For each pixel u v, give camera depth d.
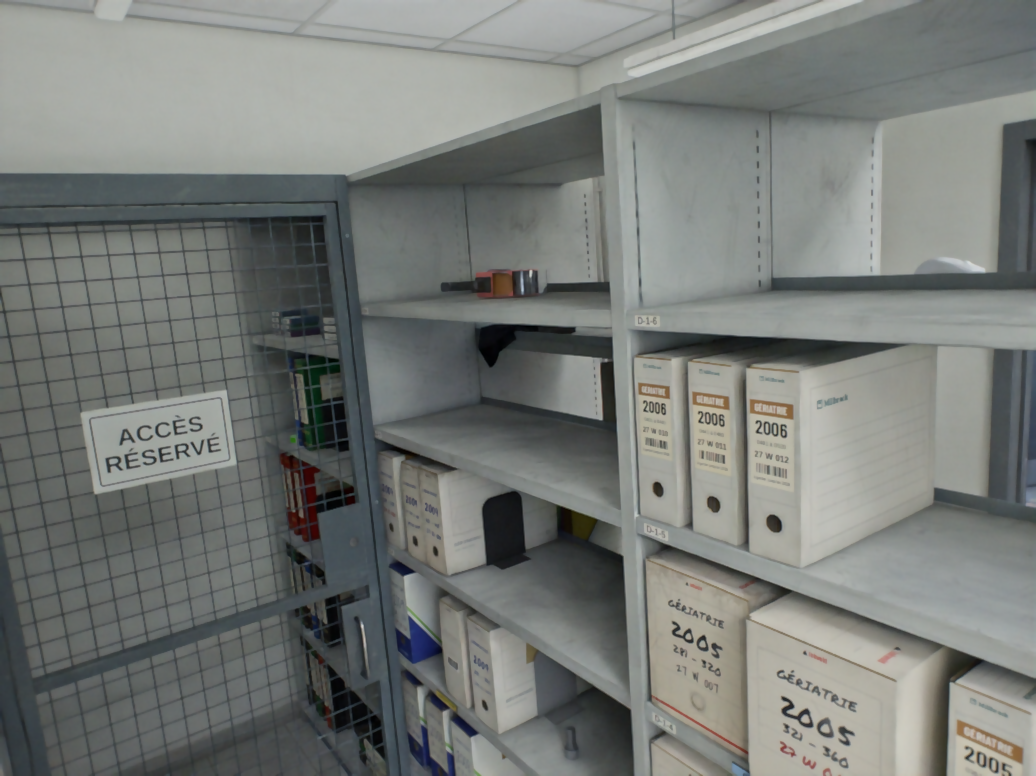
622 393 1.145
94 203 1.532
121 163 2.501
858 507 0.995
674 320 1.036
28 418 2.421
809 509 0.929
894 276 1.131
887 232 2.483
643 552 1.189
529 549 1.901
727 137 1.205
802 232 1.348
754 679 0.972
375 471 1.965
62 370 2.463
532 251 2.231
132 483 1.630
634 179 1.137
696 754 1.192
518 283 1.681
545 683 1.734
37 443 2.442
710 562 1.139
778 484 0.941
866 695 0.841
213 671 2.852
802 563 0.936
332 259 1.838
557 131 1.303
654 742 1.229
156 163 2.562
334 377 2.497
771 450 0.941
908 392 1.044
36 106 2.349
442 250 2.053
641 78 1.015
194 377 2.704
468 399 2.152
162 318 2.623
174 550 2.725
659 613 1.167
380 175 1.738
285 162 2.815
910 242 2.427
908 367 1.037
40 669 2.513
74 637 2.563
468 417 1.997
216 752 2.881
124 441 1.612
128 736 2.698
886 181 2.459
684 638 1.130
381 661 2.034
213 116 2.653
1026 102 2.104
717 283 1.227
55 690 2.546
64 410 2.477
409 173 1.740
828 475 0.946
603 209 3.578
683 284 1.180
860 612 0.871
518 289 1.683
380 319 1.966
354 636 1.976
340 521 1.919
